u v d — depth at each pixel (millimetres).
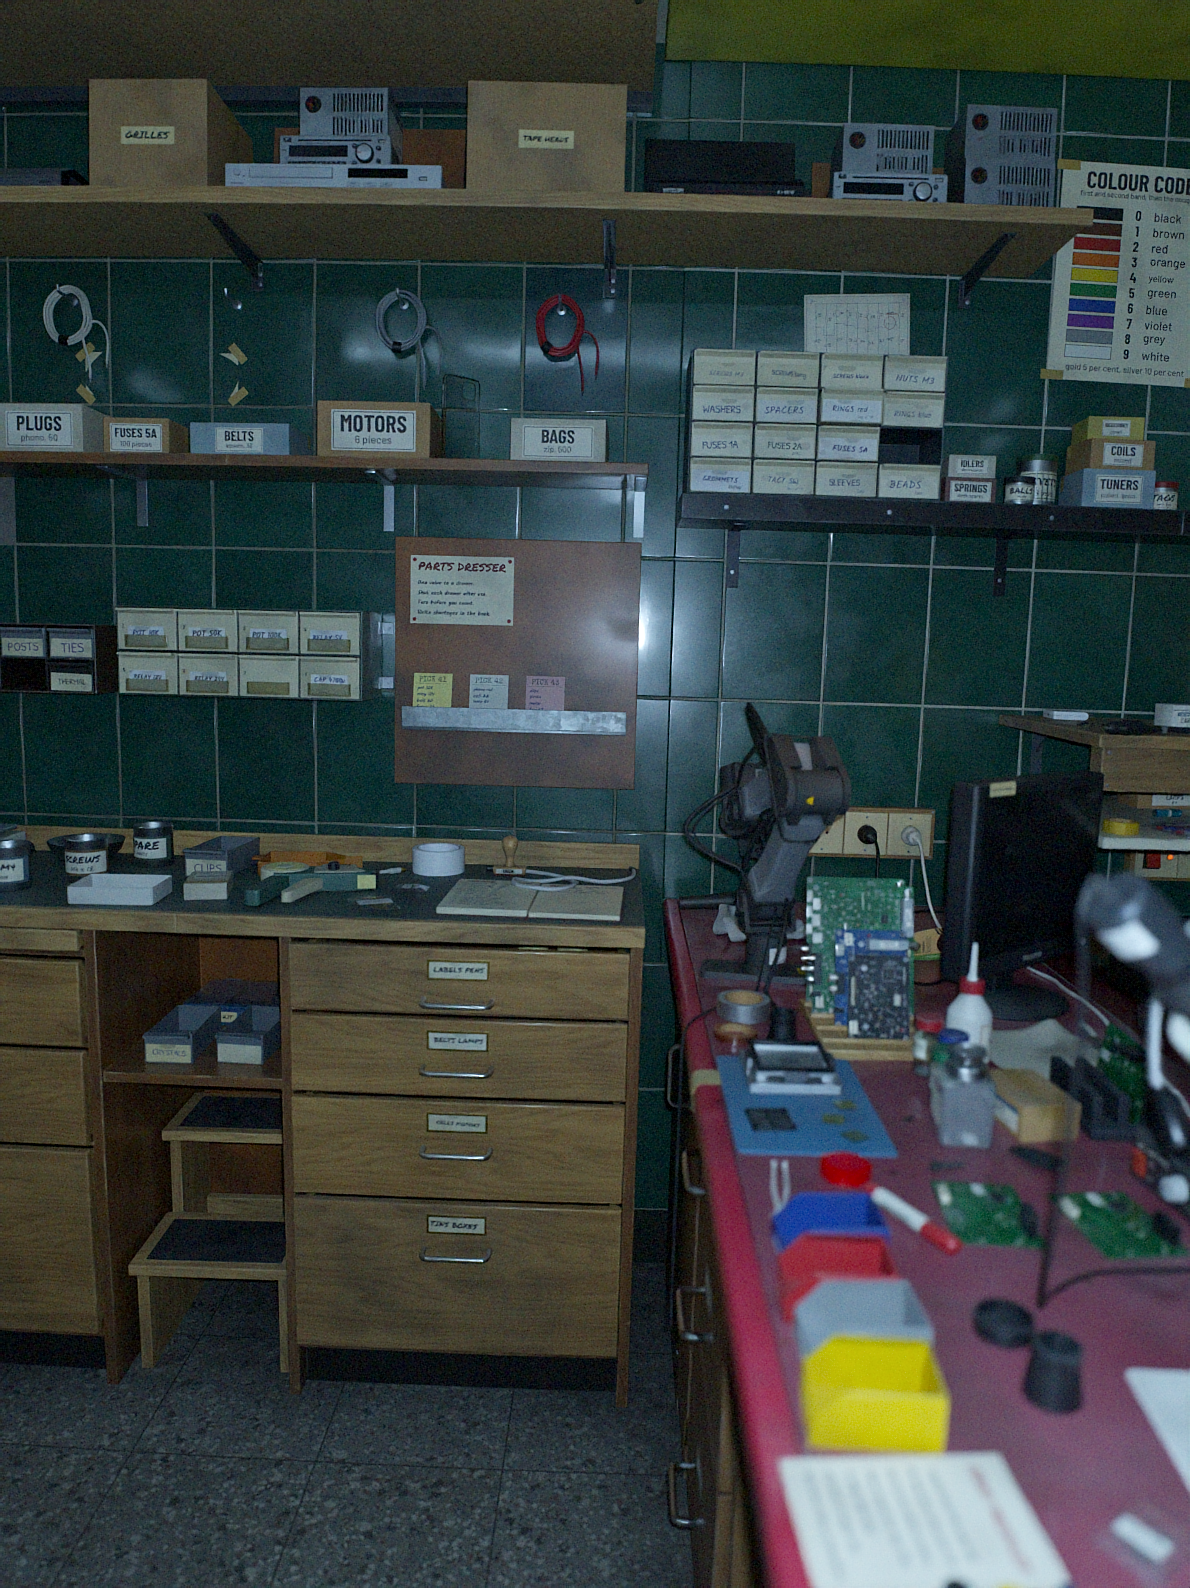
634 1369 1931
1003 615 2080
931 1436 672
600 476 1898
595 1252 1770
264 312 2025
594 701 2100
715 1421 1211
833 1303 795
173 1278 1981
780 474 1893
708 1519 1248
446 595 2076
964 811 1426
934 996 1592
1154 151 1962
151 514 2078
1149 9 1726
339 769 2141
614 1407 1831
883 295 2001
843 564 2073
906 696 2104
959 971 1446
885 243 1853
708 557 2073
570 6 1679
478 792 2143
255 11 1706
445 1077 1699
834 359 1866
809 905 1524
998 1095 1170
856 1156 1051
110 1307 1818
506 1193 1758
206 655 1925
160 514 2078
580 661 2090
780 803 1475
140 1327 1876
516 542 2062
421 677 2094
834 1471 655
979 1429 699
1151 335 2004
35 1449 1679
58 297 2006
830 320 2009
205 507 2076
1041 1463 669
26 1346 1872
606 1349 1794
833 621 2086
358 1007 1719
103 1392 1818
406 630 2086
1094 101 1952
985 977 1476
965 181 1740
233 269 2015
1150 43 1826
